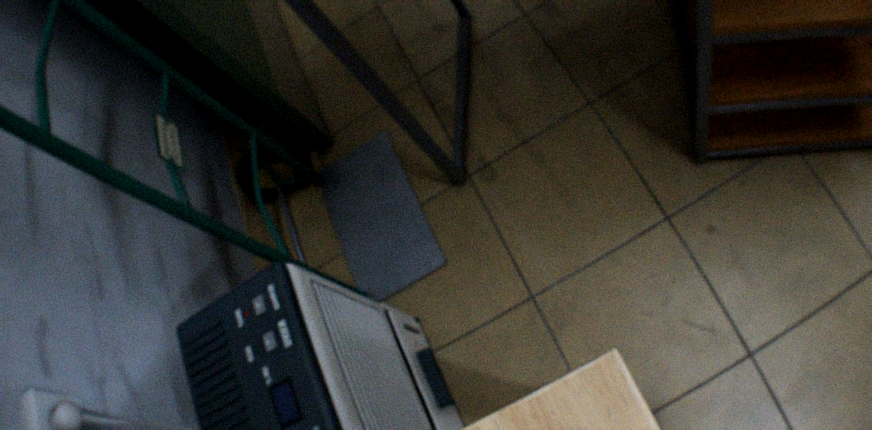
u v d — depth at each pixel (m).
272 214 1.566
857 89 0.869
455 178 1.347
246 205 1.544
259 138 1.284
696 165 1.197
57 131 0.950
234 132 1.709
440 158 1.252
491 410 1.190
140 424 0.735
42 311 0.734
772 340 1.030
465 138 1.417
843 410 0.932
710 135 1.140
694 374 1.067
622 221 1.219
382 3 1.681
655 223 1.192
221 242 1.341
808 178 1.096
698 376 1.063
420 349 1.169
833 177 1.075
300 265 1.127
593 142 1.300
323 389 0.747
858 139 1.028
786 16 0.735
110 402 0.775
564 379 0.288
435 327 1.294
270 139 1.322
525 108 1.391
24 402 0.612
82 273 0.857
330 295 0.914
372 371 0.901
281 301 0.804
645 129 1.265
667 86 1.277
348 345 0.876
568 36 1.414
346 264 1.429
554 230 1.268
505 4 1.516
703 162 1.187
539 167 1.328
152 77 1.402
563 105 1.357
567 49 1.402
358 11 1.706
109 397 0.778
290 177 1.506
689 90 1.228
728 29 0.770
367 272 1.393
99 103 1.124
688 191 1.186
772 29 0.754
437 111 1.478
